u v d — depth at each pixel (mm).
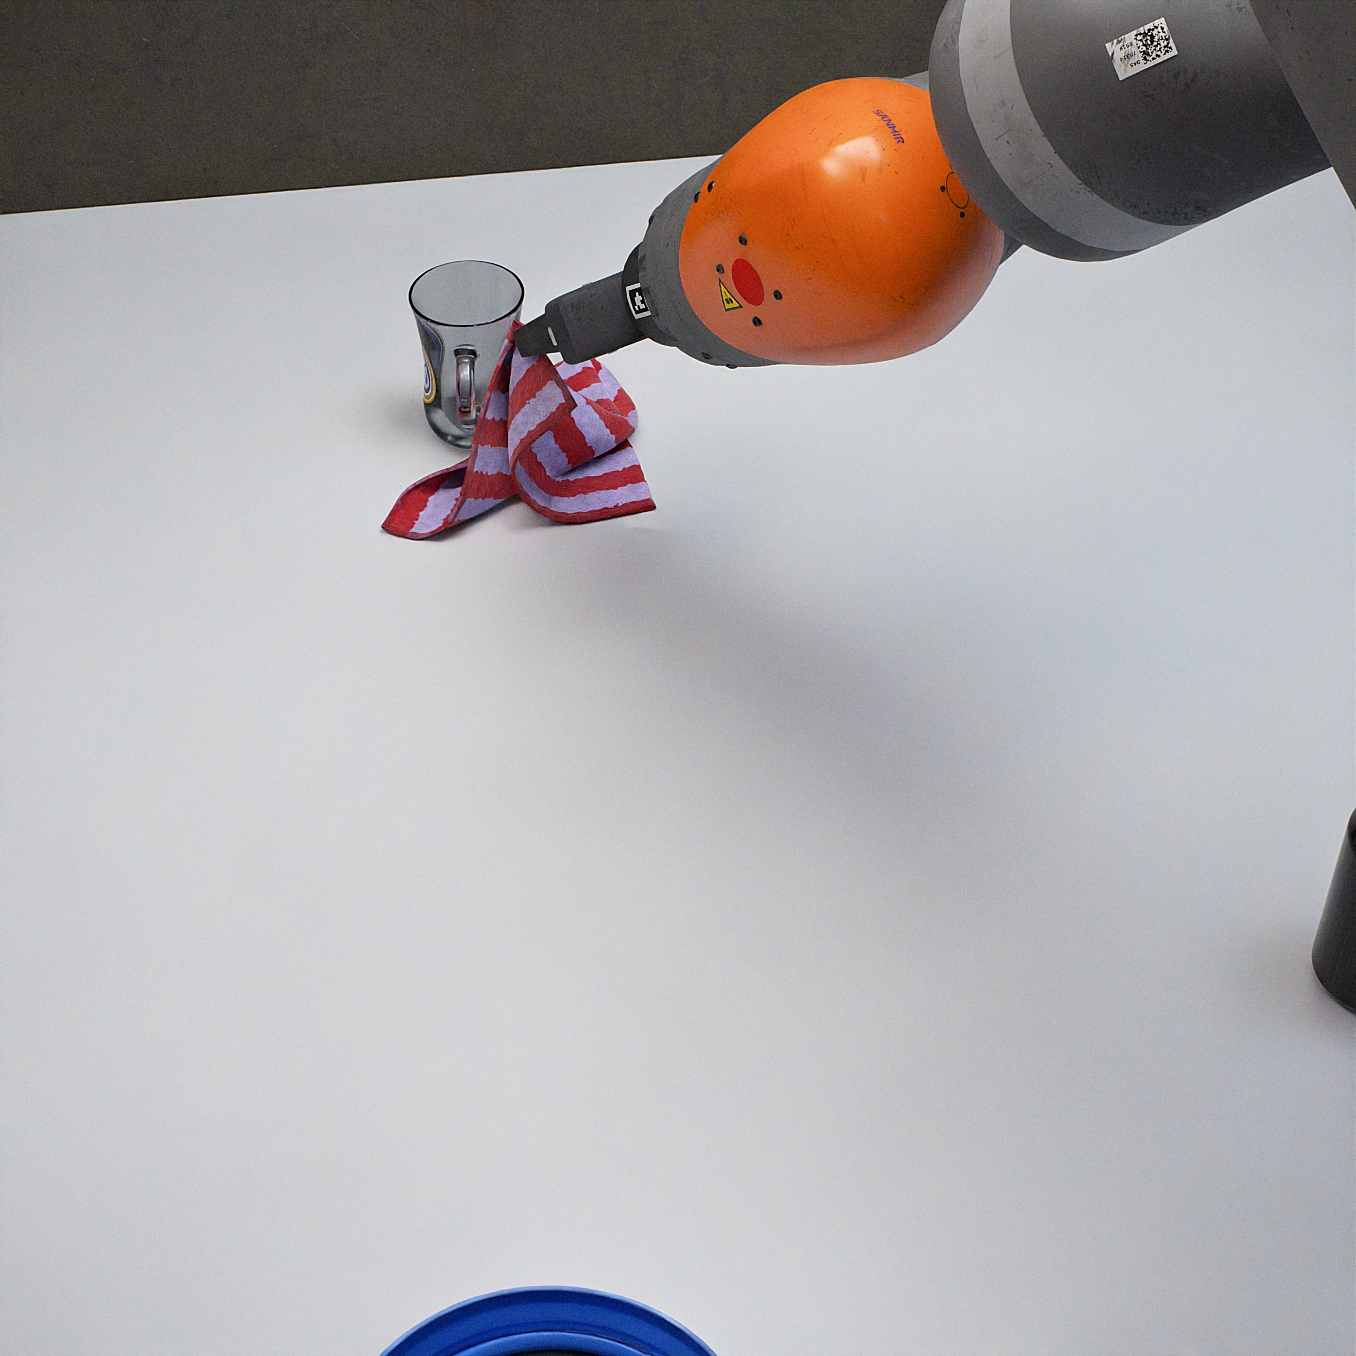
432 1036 1150
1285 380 1536
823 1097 1124
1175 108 872
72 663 1340
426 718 1309
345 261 1633
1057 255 966
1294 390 1528
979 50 918
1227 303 1599
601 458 1468
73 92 1621
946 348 1561
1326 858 1235
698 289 1132
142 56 1611
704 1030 1153
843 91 1070
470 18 1630
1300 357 1554
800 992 1170
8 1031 1152
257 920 1203
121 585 1389
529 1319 1020
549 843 1242
